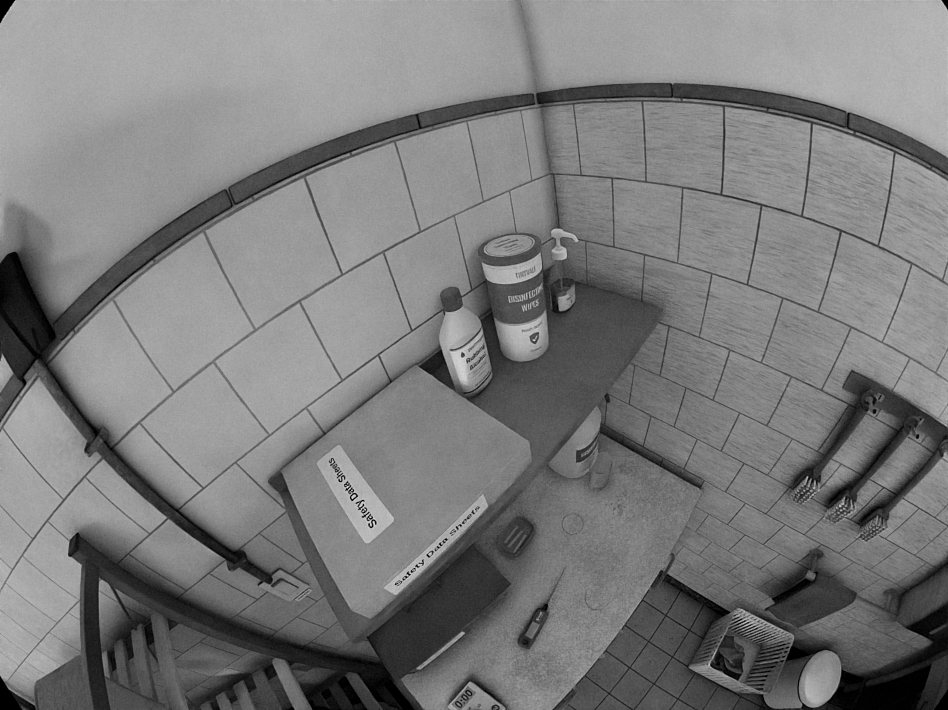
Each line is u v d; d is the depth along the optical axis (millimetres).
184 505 368
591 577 716
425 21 386
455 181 544
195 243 305
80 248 191
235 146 301
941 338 166
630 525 793
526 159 637
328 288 459
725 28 270
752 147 357
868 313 299
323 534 368
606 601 657
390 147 443
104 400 253
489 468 406
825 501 477
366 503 397
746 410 604
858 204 250
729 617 863
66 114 109
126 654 219
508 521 895
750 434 618
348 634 303
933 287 165
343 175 413
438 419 487
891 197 192
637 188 567
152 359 300
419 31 389
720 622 925
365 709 832
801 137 281
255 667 536
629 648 1081
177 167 259
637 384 849
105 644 212
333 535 366
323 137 376
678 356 699
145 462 312
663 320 685
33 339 140
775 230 396
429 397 527
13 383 125
